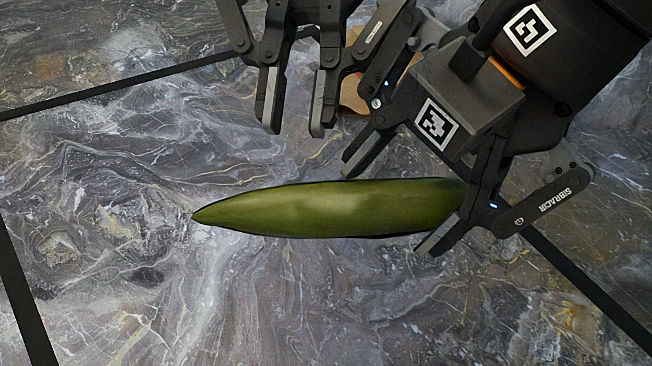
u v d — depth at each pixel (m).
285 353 0.586
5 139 0.778
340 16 0.452
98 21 0.961
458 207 0.430
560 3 0.349
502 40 0.366
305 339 0.596
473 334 0.604
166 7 0.993
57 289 0.630
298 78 0.874
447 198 0.444
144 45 0.921
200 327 0.603
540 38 0.356
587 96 0.376
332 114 0.446
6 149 0.766
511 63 0.367
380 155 0.771
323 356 0.585
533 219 0.400
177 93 0.846
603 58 0.358
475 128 0.317
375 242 0.678
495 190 0.427
